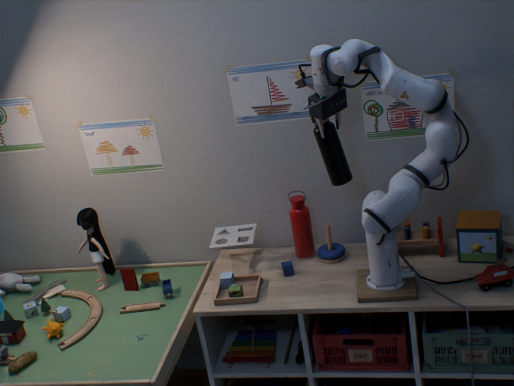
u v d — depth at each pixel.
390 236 2.392
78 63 2.742
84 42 2.704
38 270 3.143
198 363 3.206
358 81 2.567
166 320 2.655
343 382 2.892
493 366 2.436
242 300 2.548
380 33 2.486
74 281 3.033
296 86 2.464
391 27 2.472
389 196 2.254
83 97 2.796
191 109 2.731
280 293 2.575
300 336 2.786
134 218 2.976
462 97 2.524
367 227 2.303
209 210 2.894
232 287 2.569
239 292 2.548
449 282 2.461
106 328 2.675
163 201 2.917
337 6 2.477
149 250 3.027
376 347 2.493
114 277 3.006
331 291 2.534
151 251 3.027
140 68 2.703
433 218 2.726
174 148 2.811
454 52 2.468
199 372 3.199
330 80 2.313
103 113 2.807
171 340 2.512
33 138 2.910
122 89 2.751
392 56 2.510
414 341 2.447
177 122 2.763
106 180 2.927
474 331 2.616
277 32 2.551
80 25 2.680
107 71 2.733
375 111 2.598
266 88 2.639
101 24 2.663
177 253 3.007
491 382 2.636
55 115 2.851
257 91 2.651
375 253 2.417
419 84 2.221
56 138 2.892
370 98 2.582
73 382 2.397
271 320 2.866
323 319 2.707
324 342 2.526
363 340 2.586
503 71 2.465
